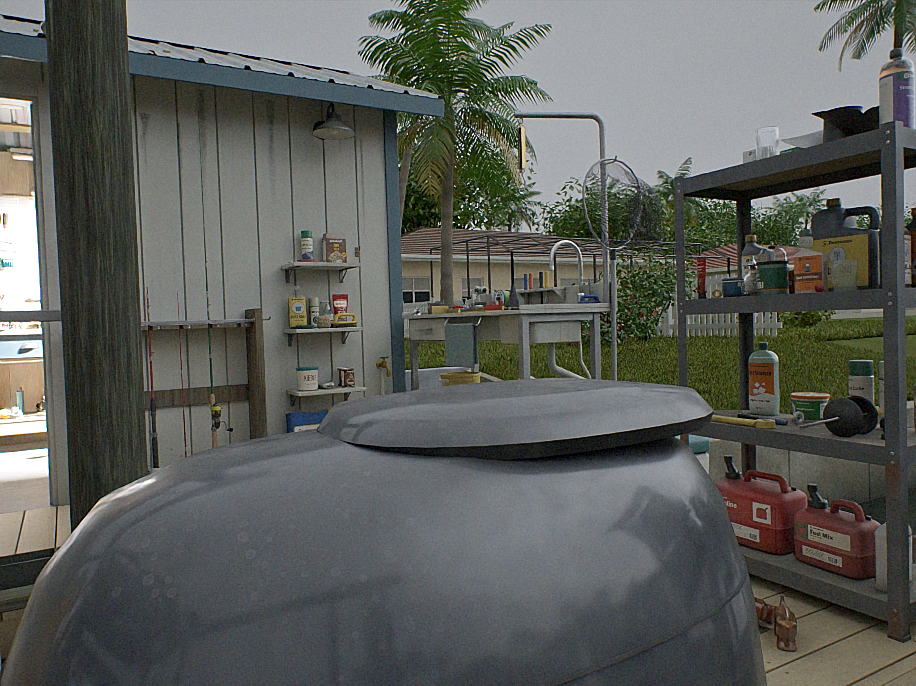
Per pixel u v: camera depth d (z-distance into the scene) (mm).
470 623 459
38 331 4980
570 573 505
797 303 1952
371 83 4399
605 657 498
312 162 4040
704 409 693
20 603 2132
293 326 3911
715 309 2198
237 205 3827
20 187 5425
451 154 14333
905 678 1575
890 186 1720
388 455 560
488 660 456
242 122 3837
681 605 555
